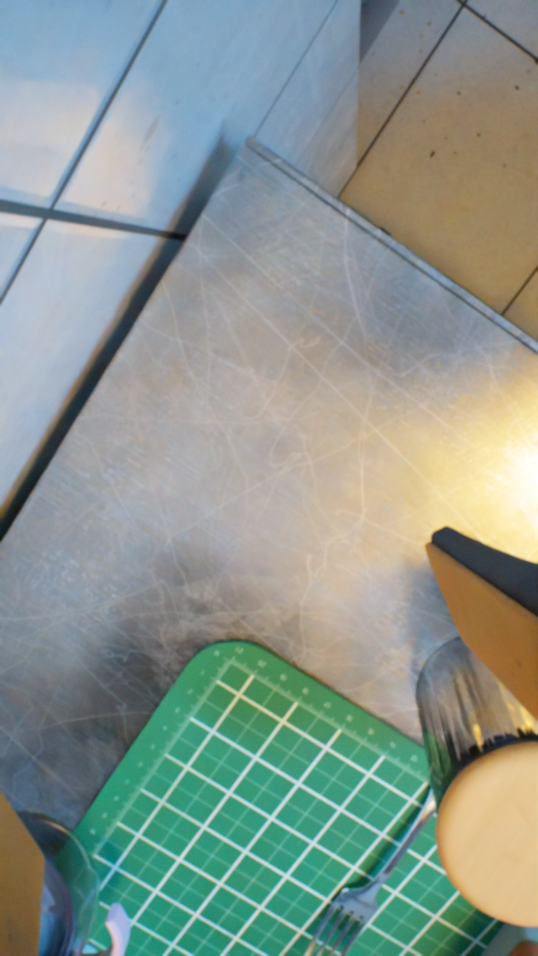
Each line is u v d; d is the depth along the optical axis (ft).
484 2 3.492
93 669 1.281
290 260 1.080
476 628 0.314
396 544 1.177
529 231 3.729
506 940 1.294
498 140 3.636
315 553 1.192
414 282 1.073
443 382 1.106
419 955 1.362
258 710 1.262
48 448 1.332
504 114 3.605
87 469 1.189
